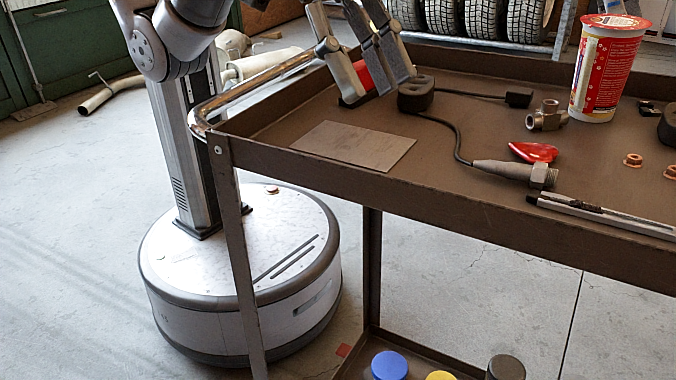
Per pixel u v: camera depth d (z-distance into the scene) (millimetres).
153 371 1226
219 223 1287
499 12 3133
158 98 1081
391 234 1664
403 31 3387
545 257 373
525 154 490
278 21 4032
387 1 3338
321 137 553
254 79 637
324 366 1224
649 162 487
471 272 1495
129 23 647
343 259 1563
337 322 1343
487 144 530
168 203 1866
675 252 322
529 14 2814
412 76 452
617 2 581
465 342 1273
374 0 455
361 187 433
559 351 1240
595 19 534
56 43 2716
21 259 1611
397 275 1493
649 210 419
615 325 1305
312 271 1145
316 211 1343
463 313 1357
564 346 1253
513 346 1258
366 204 440
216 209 1265
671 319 1317
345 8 479
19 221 1795
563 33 2882
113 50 3031
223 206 548
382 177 416
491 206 375
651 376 1172
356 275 1499
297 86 618
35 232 1735
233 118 527
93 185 1995
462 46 3435
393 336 1101
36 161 2184
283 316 1126
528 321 1326
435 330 1309
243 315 645
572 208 414
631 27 504
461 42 3219
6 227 1766
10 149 2292
